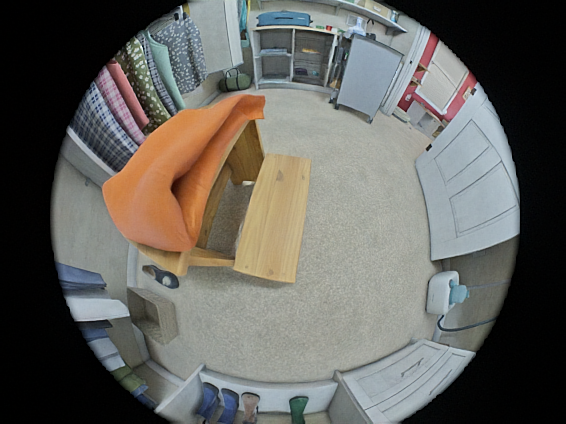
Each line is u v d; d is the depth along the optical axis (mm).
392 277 526
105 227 261
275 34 549
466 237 255
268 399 211
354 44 310
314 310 487
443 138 399
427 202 664
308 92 1173
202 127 109
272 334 443
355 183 705
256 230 364
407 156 866
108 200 77
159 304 345
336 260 563
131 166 125
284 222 373
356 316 467
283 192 404
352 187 695
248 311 478
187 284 496
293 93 1138
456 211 363
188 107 806
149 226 78
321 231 607
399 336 384
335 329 449
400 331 397
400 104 1188
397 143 921
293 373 352
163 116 289
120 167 264
